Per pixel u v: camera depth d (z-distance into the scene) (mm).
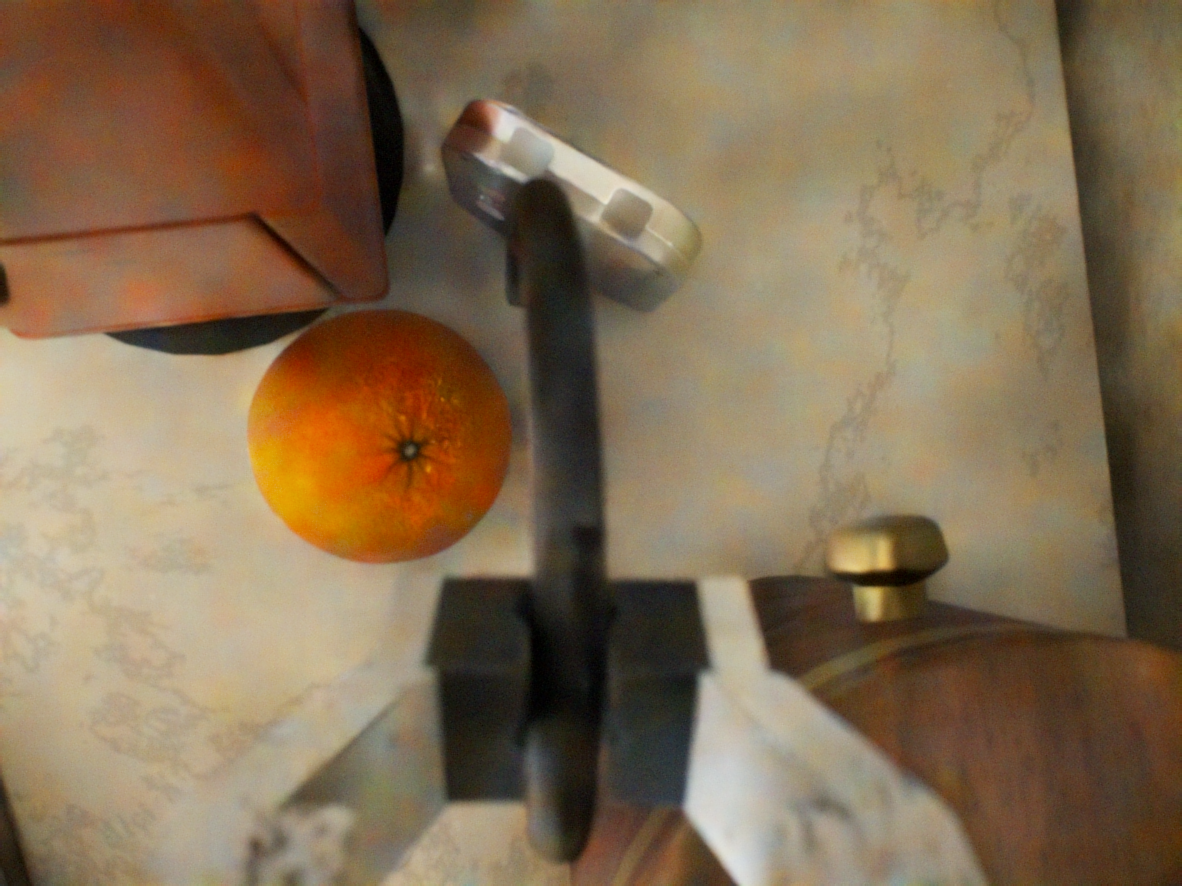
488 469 263
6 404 307
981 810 160
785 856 68
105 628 310
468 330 320
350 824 69
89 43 102
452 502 257
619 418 325
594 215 247
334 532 253
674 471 327
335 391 244
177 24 104
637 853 178
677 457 327
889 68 332
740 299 328
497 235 321
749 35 328
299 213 185
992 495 337
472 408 257
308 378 247
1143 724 164
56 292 226
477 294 320
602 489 95
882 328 333
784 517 330
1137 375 351
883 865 67
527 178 245
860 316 332
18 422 307
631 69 324
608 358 324
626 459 325
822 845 69
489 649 89
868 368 332
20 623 308
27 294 225
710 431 328
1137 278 344
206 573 313
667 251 251
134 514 311
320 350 251
